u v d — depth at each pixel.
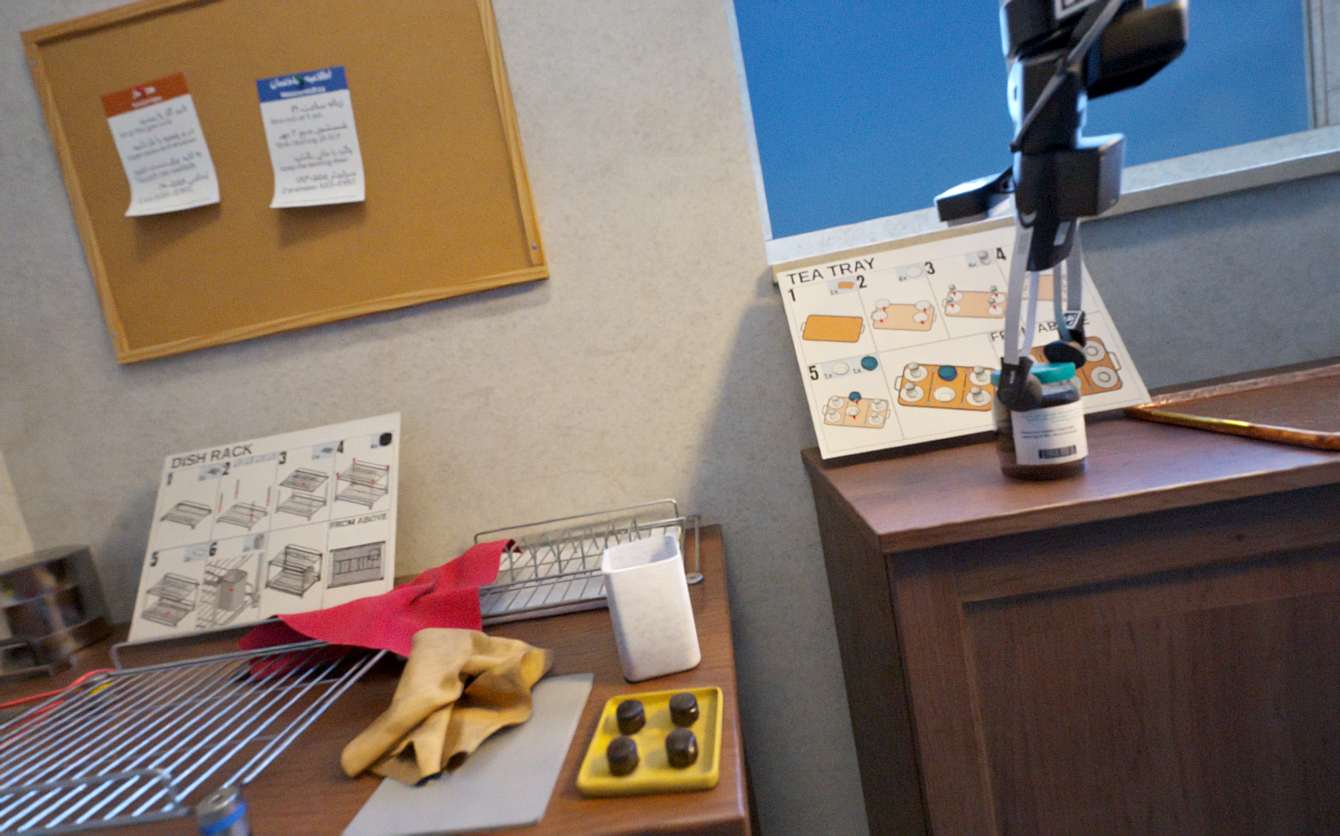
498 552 0.789
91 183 0.923
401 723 0.468
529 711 0.488
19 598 0.866
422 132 0.883
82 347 0.973
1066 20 0.420
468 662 0.513
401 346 0.940
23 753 0.542
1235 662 0.514
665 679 0.517
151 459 0.991
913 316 0.801
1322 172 0.810
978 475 0.612
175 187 0.914
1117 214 0.834
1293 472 0.477
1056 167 0.443
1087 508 0.491
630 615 0.510
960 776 0.542
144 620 0.847
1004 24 0.455
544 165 0.890
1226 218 0.843
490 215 0.893
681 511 0.948
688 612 0.519
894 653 0.565
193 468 0.930
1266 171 0.814
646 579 0.508
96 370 0.976
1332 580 0.502
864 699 0.794
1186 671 0.517
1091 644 0.519
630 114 0.873
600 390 0.930
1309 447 0.512
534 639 0.646
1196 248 0.851
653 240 0.895
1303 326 0.856
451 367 0.940
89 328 0.968
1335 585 0.501
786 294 0.842
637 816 0.367
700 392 0.921
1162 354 0.873
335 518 0.862
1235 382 0.742
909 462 0.716
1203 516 0.498
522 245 0.896
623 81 0.868
